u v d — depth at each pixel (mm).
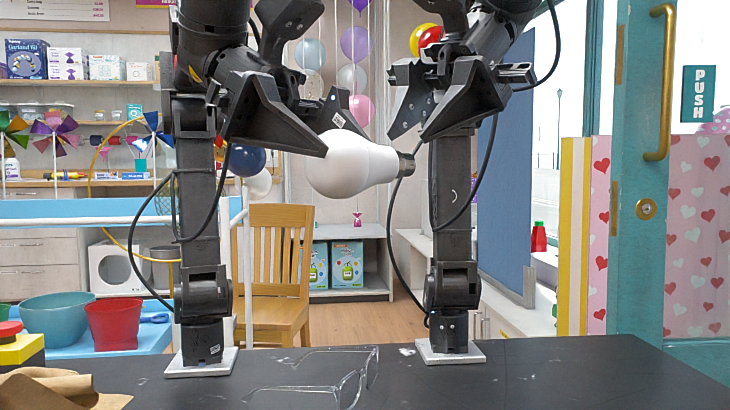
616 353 853
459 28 520
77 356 1315
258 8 473
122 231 4443
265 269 2502
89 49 4291
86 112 4331
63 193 3801
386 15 3928
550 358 833
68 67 4121
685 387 731
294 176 4568
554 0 3542
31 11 4224
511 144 2301
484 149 2644
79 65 4129
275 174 4529
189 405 689
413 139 4650
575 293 1733
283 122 443
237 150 2391
